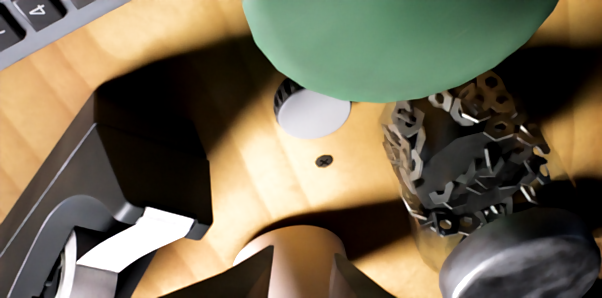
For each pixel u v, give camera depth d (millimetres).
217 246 457
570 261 347
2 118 369
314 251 441
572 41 408
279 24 306
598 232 524
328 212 456
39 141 382
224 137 404
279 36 310
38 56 351
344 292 259
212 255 461
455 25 323
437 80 341
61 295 373
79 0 318
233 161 416
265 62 379
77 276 369
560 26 400
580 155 468
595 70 425
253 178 427
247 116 398
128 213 325
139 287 467
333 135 418
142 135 360
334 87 332
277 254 439
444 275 355
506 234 337
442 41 327
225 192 430
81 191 347
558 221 340
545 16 330
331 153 426
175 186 346
